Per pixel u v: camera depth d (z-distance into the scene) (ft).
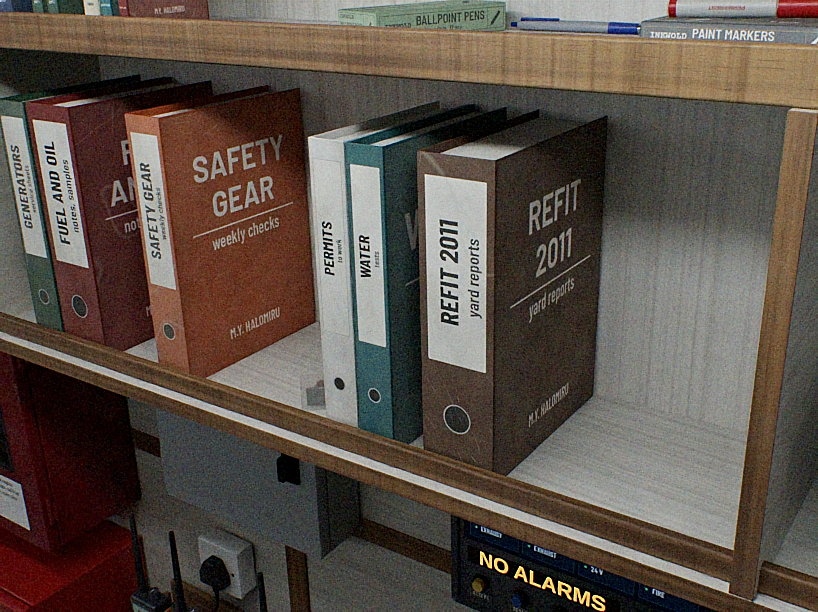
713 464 2.874
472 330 2.631
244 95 3.629
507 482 2.667
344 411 3.036
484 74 2.277
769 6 2.385
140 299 3.788
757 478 2.177
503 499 2.687
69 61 4.142
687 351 3.078
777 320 2.031
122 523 5.530
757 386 2.105
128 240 3.681
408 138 2.700
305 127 3.698
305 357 3.672
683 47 1.988
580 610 3.590
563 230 2.836
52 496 4.798
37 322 3.899
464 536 3.810
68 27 3.092
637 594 3.410
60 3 3.237
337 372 2.996
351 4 3.389
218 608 5.136
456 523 3.797
